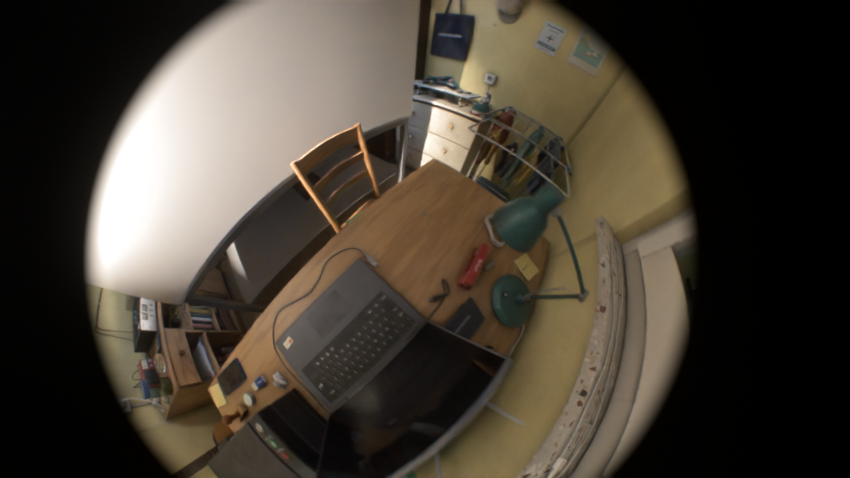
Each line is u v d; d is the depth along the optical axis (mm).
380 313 330
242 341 303
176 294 300
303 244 977
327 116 453
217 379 245
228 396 231
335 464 103
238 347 295
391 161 1626
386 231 422
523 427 133
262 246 977
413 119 1001
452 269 383
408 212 446
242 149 308
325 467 102
